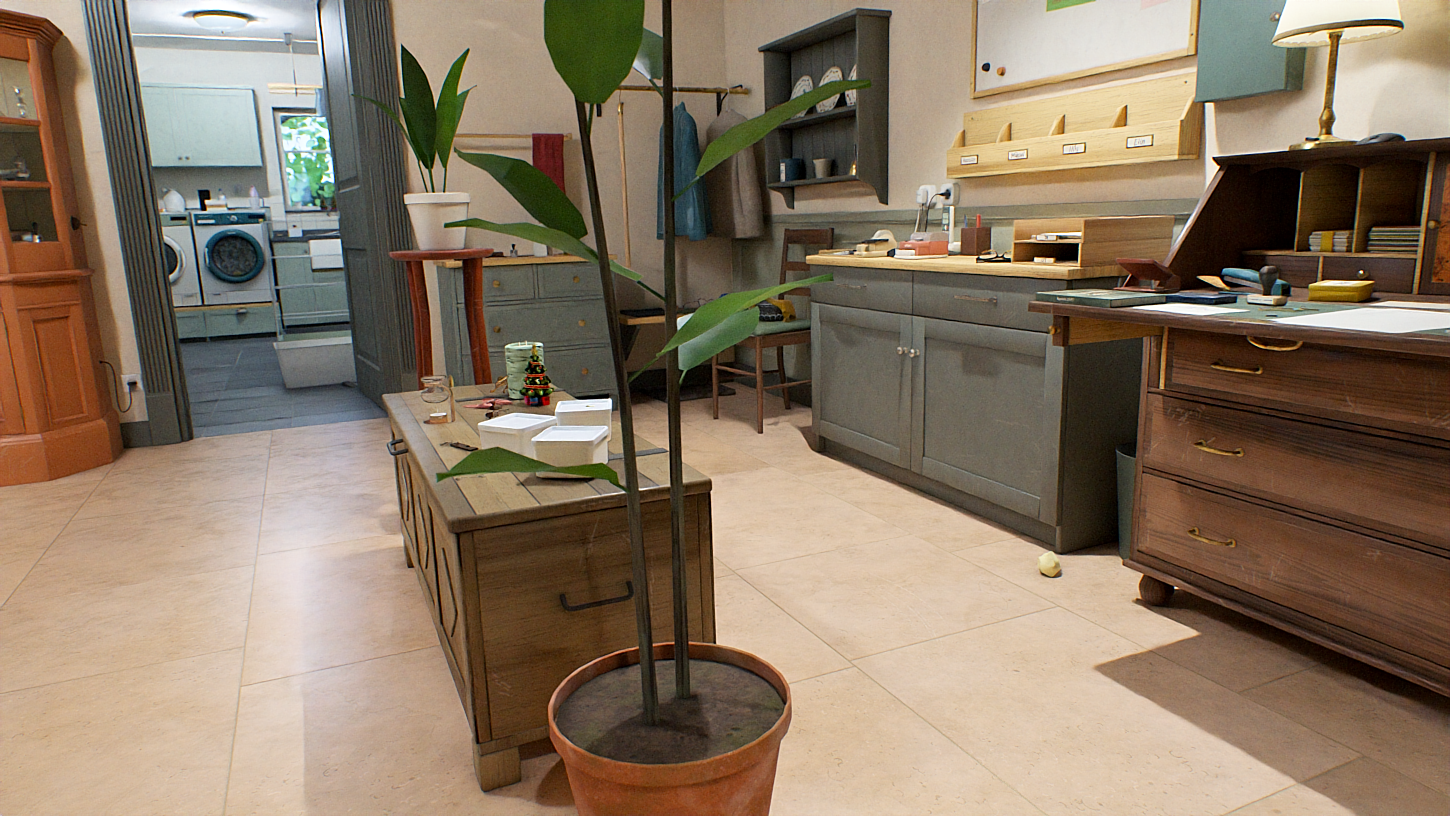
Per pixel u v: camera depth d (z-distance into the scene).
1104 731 1.699
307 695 1.923
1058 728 1.713
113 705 1.907
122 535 2.997
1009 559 2.551
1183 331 2.028
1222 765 1.585
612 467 1.736
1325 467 1.773
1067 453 2.521
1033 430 2.599
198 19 7.105
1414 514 1.636
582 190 4.924
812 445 3.893
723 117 4.874
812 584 2.421
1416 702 1.763
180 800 1.578
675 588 1.288
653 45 1.268
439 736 1.752
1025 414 2.621
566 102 4.809
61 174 3.769
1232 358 1.926
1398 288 1.886
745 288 5.236
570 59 0.964
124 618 2.341
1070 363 2.468
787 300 4.335
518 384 2.426
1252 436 1.904
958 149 3.313
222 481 3.616
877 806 1.504
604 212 4.995
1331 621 1.797
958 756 1.635
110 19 3.929
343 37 4.515
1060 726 1.720
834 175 4.230
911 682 1.898
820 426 3.692
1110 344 2.517
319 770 1.653
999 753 1.640
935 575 2.455
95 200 4.034
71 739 1.782
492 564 1.511
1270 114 2.339
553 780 1.602
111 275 4.107
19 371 3.610
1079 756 1.624
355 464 3.815
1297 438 1.817
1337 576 1.775
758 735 1.222
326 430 4.487
